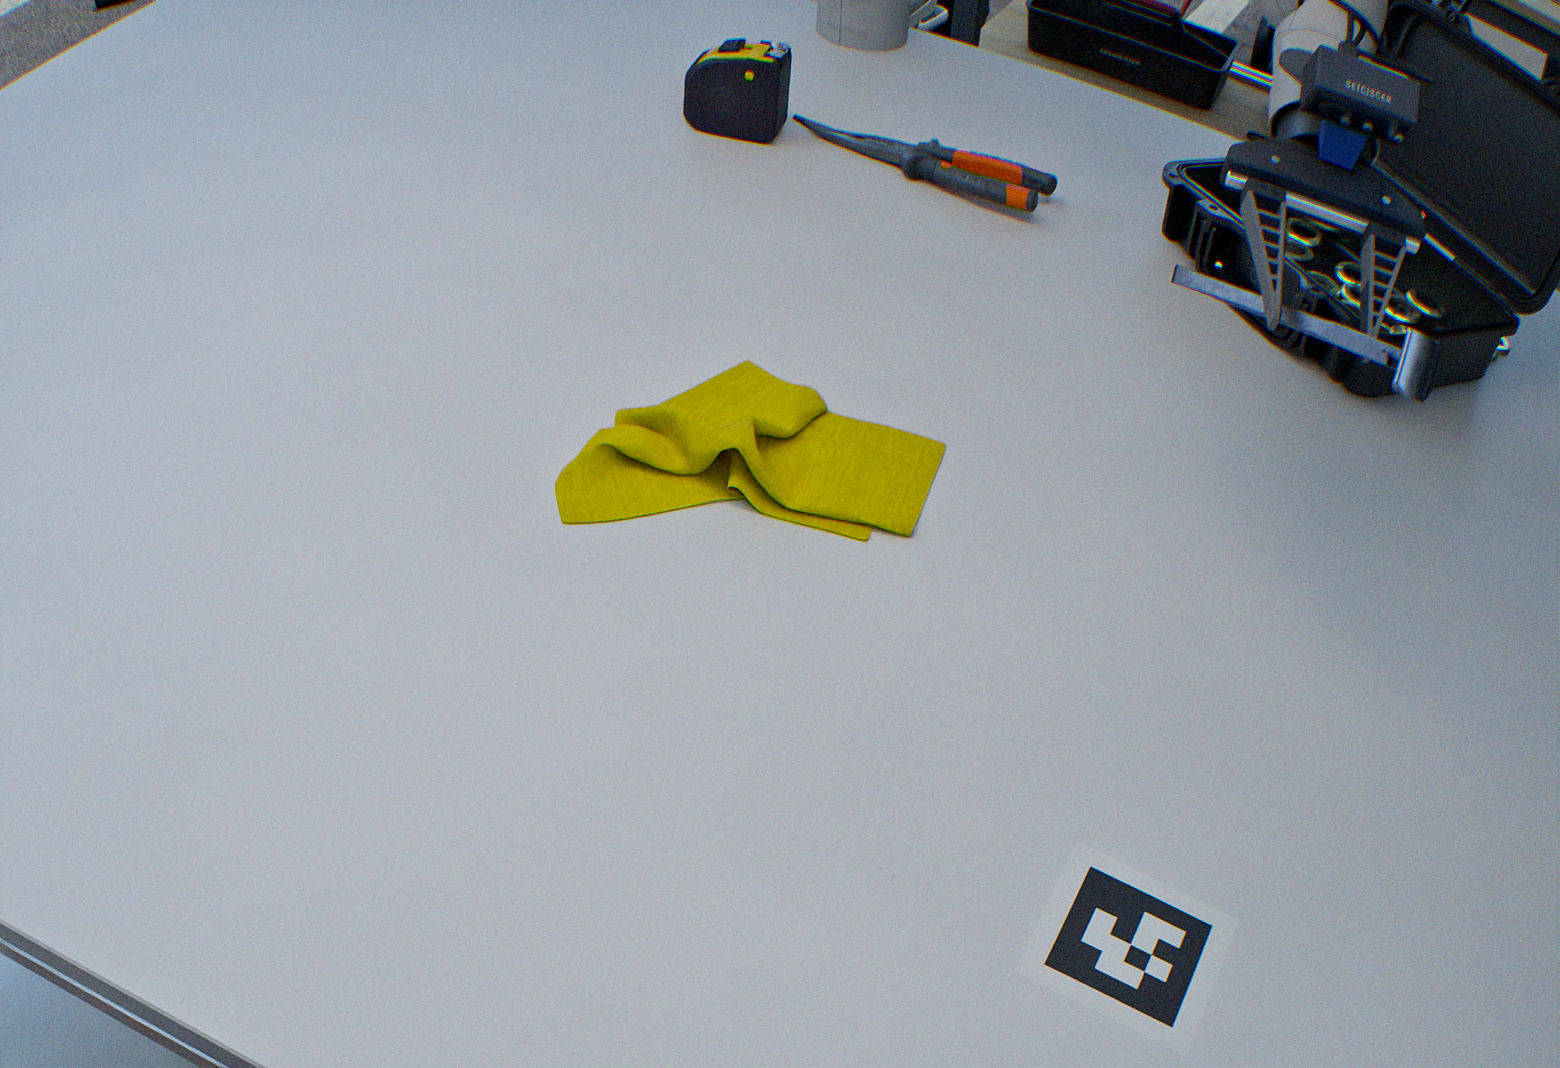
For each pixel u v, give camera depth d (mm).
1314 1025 777
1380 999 785
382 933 808
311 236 1153
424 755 867
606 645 909
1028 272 1130
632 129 1245
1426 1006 782
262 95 1302
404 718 881
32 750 876
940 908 813
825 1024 779
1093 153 1253
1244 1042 772
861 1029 777
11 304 1123
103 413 1038
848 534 957
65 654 915
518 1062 770
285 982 794
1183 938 804
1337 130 760
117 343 1083
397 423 1019
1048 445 1012
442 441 1008
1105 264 1144
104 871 831
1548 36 1813
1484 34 3741
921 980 791
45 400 1050
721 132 1235
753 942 803
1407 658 916
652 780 857
